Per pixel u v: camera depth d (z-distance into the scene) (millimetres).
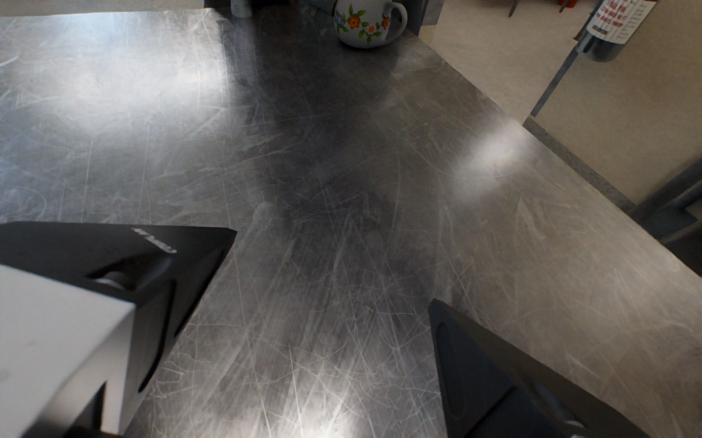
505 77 2492
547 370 89
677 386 270
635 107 1488
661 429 248
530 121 1963
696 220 1333
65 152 346
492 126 476
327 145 405
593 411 73
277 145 393
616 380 267
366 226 334
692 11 1248
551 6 3724
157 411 217
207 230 99
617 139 1586
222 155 372
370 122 445
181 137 382
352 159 394
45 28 492
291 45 553
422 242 330
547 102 1845
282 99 453
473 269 317
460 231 345
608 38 1365
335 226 329
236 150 379
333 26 620
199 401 223
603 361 276
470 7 3369
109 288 50
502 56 2721
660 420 252
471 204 372
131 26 527
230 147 381
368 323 271
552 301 306
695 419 256
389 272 304
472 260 324
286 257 300
